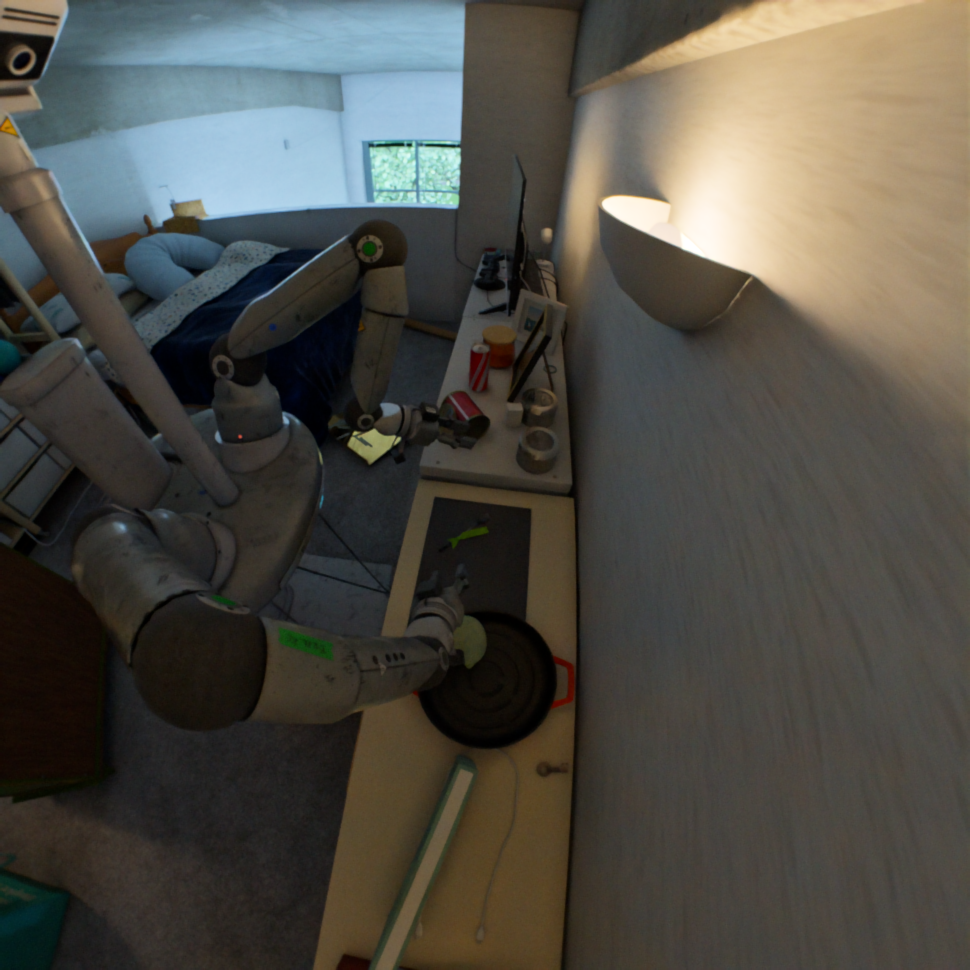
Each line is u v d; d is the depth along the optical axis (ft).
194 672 0.548
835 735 0.504
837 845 0.418
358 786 1.749
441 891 1.435
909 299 0.452
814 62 0.564
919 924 0.258
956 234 0.354
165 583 0.705
